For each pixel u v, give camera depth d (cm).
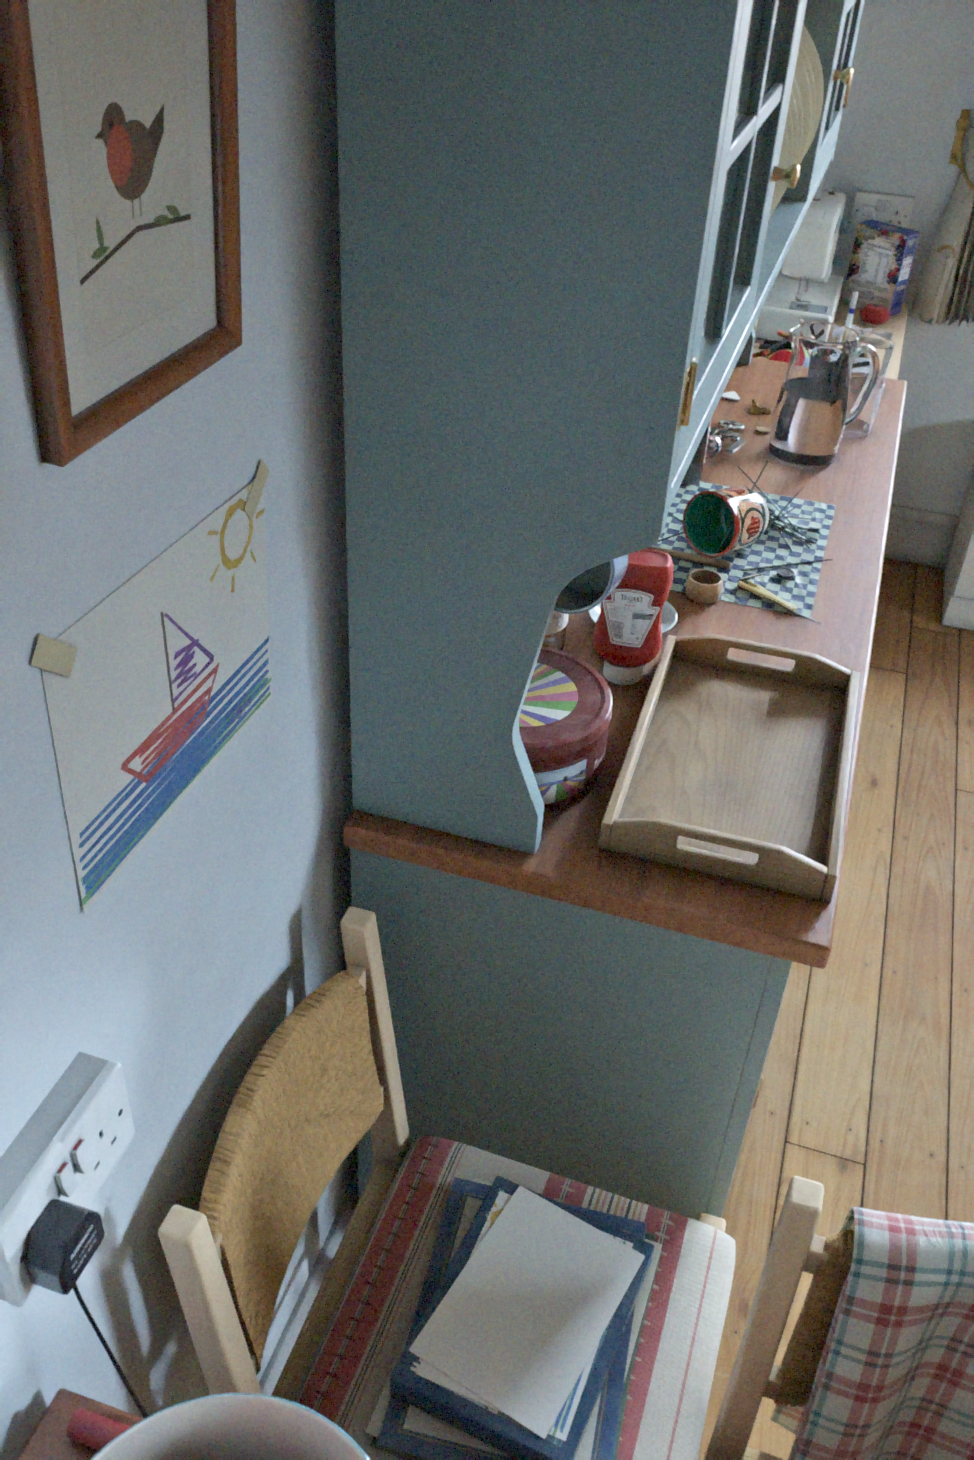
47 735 77.2
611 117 85.5
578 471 101.0
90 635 79.2
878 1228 103.5
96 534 77.5
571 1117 146.5
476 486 104.6
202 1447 86.8
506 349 97.1
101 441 75.8
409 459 105.1
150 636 86.6
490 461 102.9
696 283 89.9
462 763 122.2
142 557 83.4
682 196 86.9
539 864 125.0
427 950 137.9
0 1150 82.7
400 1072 151.9
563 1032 138.6
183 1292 101.9
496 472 103.3
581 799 133.6
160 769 92.3
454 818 126.6
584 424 98.6
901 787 281.2
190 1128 113.7
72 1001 87.6
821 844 128.1
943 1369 108.2
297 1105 120.7
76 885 84.6
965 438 345.8
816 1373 111.6
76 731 80.1
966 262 313.2
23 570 71.1
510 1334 119.7
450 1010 142.5
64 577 75.2
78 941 86.5
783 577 174.3
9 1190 81.0
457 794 124.7
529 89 86.1
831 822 128.8
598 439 98.9
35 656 73.6
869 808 274.6
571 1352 118.6
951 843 266.4
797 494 187.5
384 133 90.8
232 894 111.1
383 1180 144.4
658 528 101.6
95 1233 84.7
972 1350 105.8
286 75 87.8
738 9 80.0
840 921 245.7
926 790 280.8
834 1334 105.4
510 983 136.8
